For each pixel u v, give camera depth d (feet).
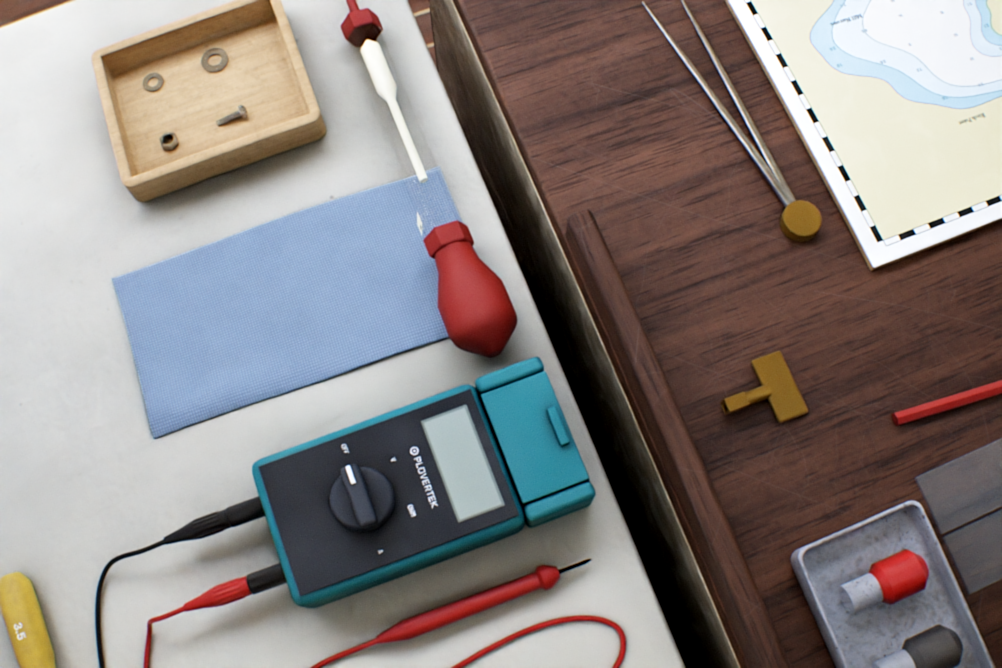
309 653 1.675
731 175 1.869
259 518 1.749
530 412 1.688
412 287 1.874
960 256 1.812
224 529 1.688
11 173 1.973
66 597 1.707
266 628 1.689
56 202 1.950
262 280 1.883
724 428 1.719
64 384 1.831
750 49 1.956
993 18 1.954
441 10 2.251
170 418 1.797
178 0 2.095
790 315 1.781
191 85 2.004
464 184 1.944
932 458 1.695
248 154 1.924
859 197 1.830
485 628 1.685
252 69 2.013
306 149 1.974
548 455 1.664
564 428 1.665
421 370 1.829
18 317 1.874
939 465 1.690
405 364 1.833
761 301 1.790
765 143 1.890
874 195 1.831
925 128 1.875
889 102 1.893
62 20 2.088
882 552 1.634
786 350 1.761
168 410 1.800
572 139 1.898
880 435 1.710
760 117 1.907
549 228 1.937
